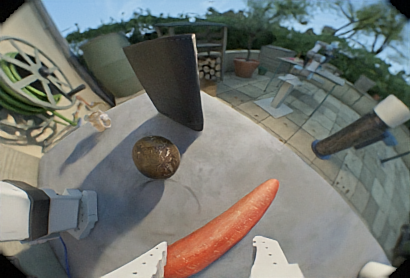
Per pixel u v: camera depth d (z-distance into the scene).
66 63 0.422
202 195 0.107
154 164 0.088
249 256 0.059
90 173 0.118
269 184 0.090
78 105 0.463
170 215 0.093
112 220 0.082
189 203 0.102
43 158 0.127
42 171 0.108
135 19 0.693
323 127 1.160
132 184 0.113
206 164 0.128
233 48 2.078
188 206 0.100
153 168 0.089
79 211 0.063
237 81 1.823
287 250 0.057
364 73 0.917
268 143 0.141
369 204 0.447
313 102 1.497
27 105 0.095
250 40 1.213
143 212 0.093
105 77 0.728
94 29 0.510
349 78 1.328
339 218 0.066
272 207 0.093
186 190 0.110
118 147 0.144
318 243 0.052
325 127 1.160
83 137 0.159
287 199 0.097
